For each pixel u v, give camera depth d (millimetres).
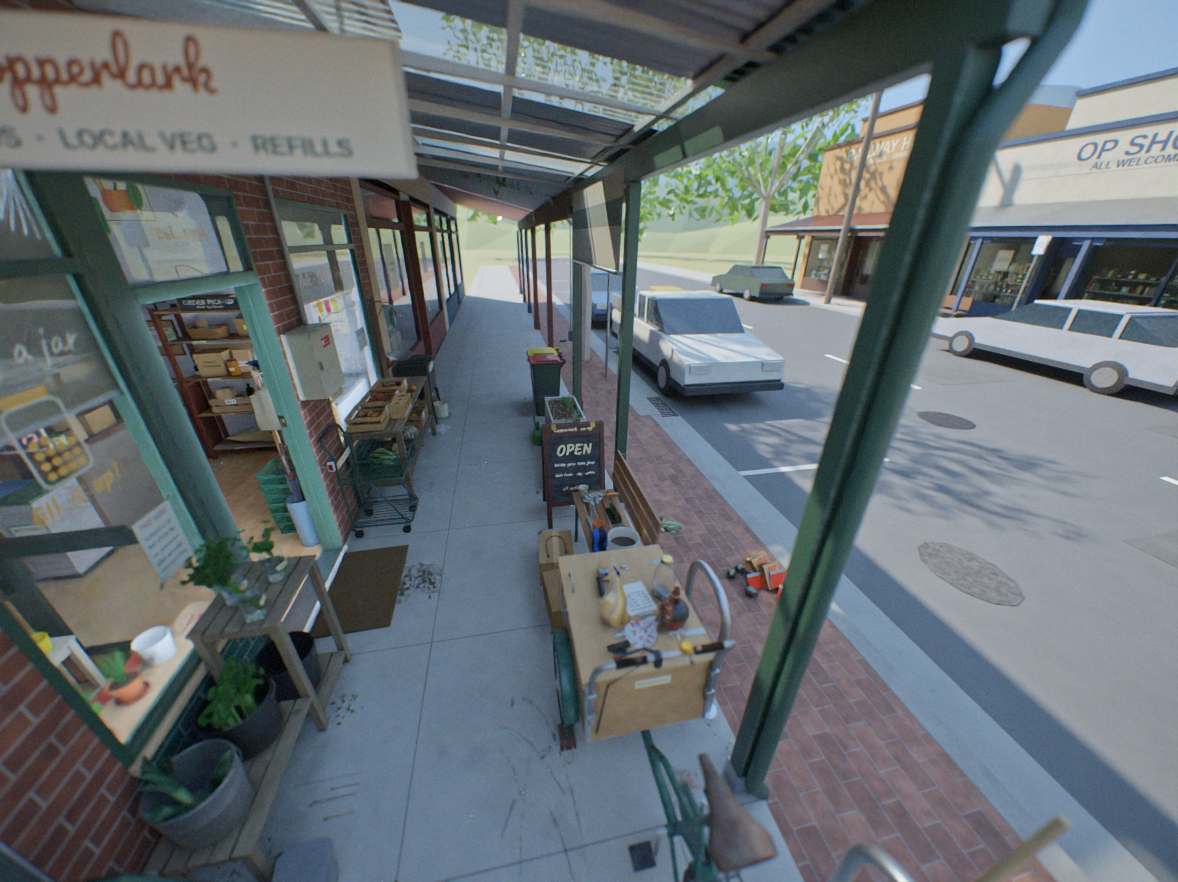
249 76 942
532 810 1916
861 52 1018
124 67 895
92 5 1503
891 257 983
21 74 868
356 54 963
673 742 2187
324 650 2644
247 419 5110
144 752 1546
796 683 1524
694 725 2266
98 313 1535
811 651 1450
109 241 1584
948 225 868
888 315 1005
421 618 2880
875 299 1035
